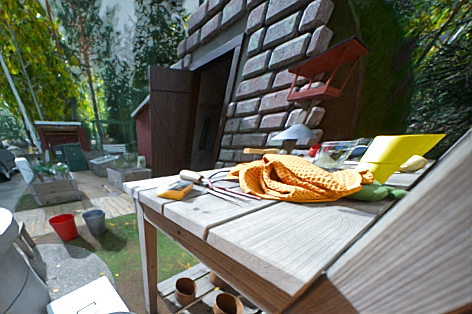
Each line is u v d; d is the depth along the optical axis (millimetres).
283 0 1570
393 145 334
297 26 1568
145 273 714
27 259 1468
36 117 16607
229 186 417
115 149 8748
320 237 192
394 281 111
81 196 3250
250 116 2156
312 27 1497
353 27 1415
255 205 290
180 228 334
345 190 255
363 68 1490
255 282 214
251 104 2096
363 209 262
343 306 141
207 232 232
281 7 1595
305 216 245
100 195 3275
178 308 742
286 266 150
